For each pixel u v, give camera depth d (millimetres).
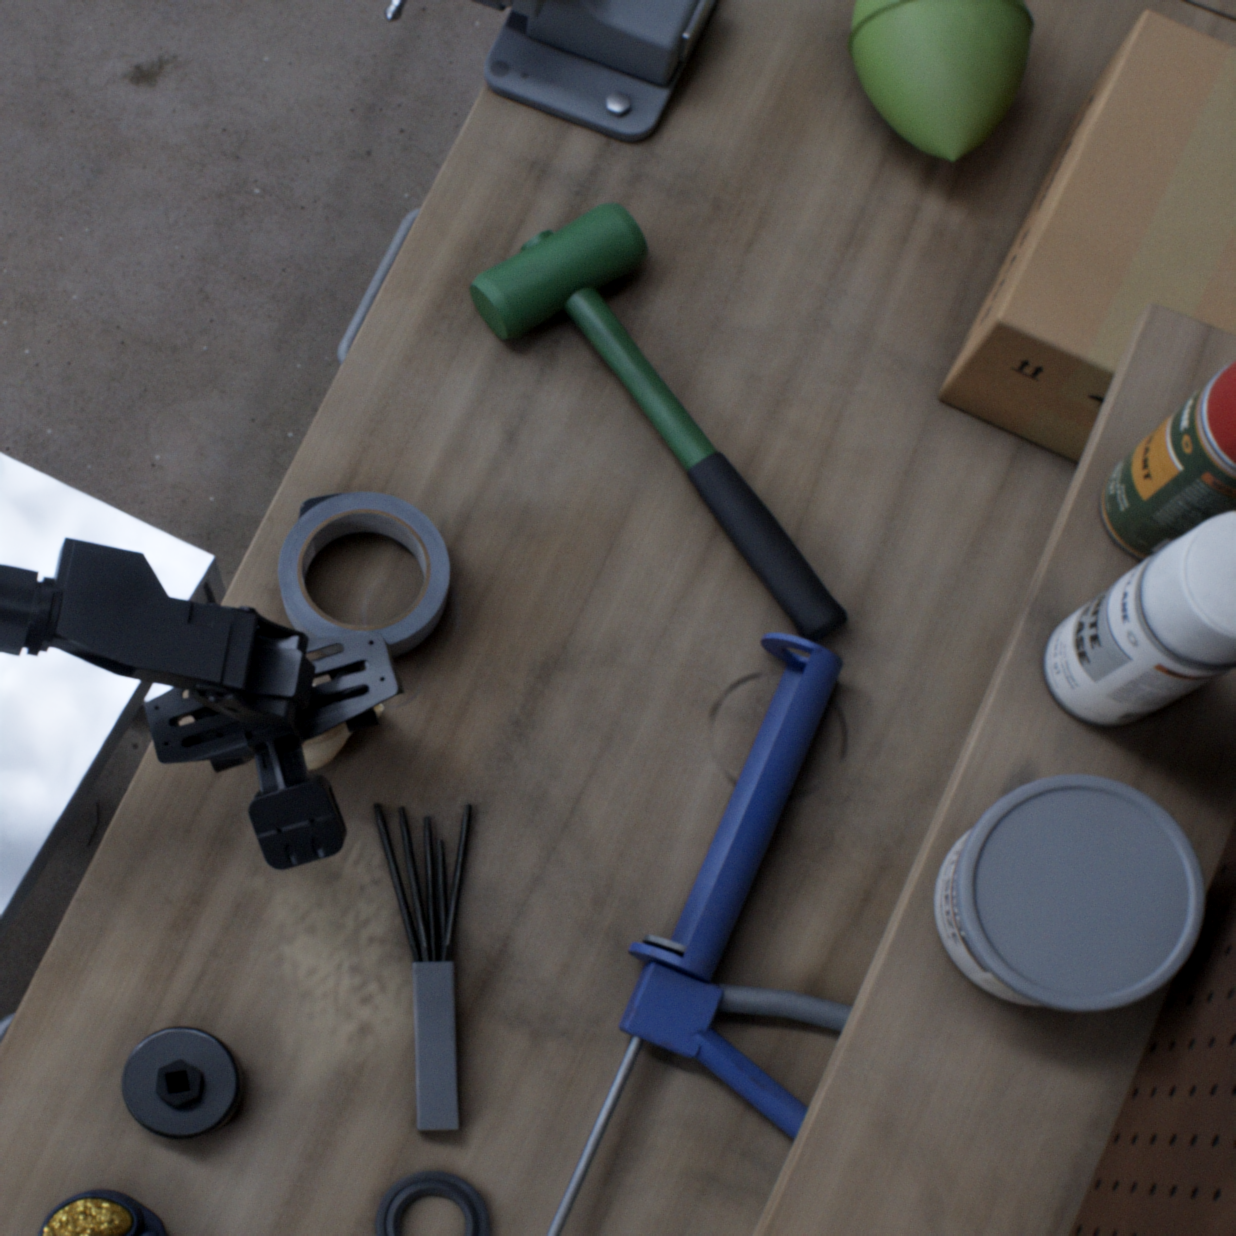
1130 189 1279
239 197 2457
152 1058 1305
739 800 1357
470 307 1439
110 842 1371
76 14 2518
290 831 1193
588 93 1454
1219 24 1462
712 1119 1317
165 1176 1325
